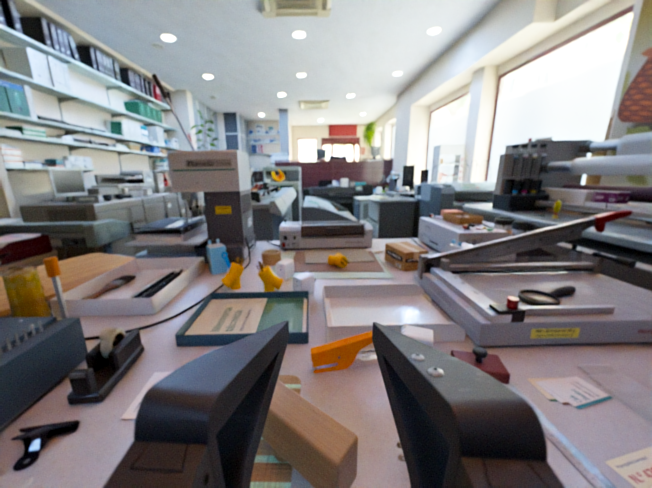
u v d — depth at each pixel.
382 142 10.498
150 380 0.531
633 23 2.353
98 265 1.822
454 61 4.787
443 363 0.087
